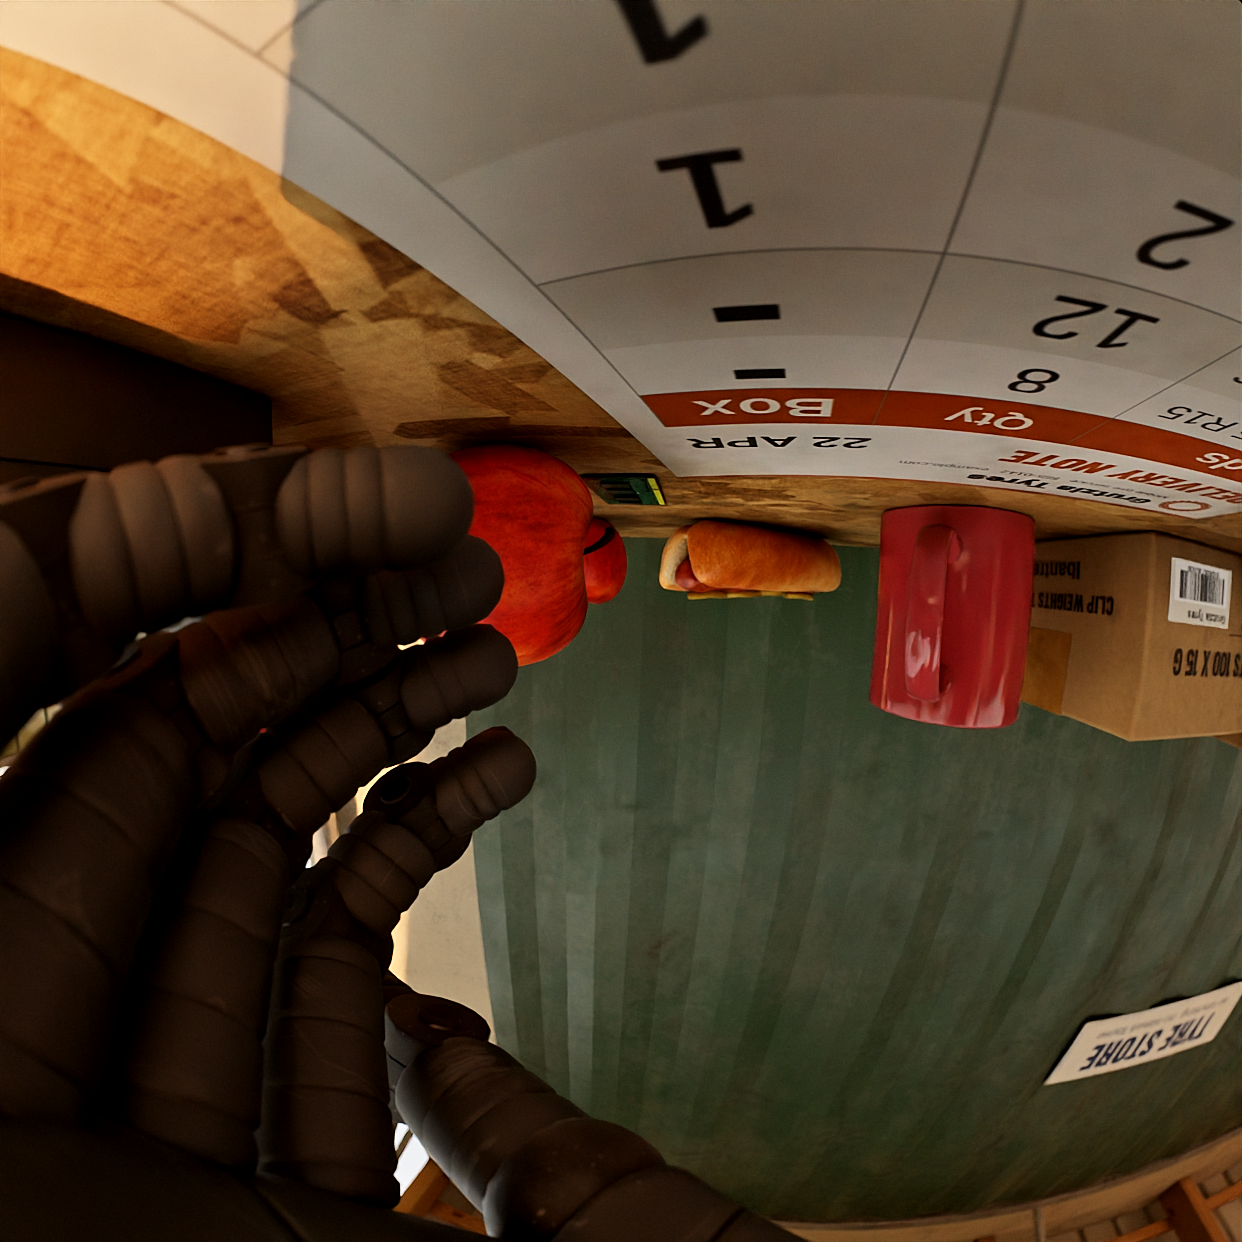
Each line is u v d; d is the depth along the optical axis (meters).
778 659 0.547
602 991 0.669
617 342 0.072
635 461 0.161
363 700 0.064
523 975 0.716
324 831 0.819
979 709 0.176
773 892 0.577
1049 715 0.459
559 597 0.127
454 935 0.856
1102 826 0.444
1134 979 0.415
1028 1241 0.500
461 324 0.066
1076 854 0.458
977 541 0.170
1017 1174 0.470
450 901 0.845
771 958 0.590
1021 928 0.478
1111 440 0.070
